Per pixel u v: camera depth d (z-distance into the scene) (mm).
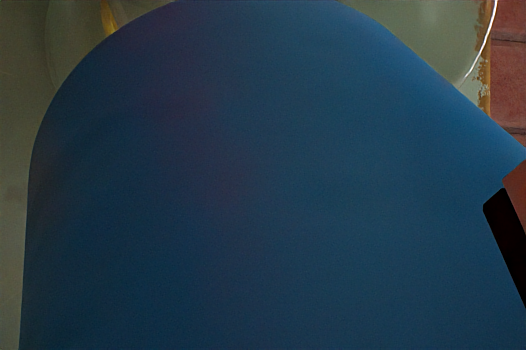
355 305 75
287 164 92
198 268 81
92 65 125
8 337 277
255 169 92
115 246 89
